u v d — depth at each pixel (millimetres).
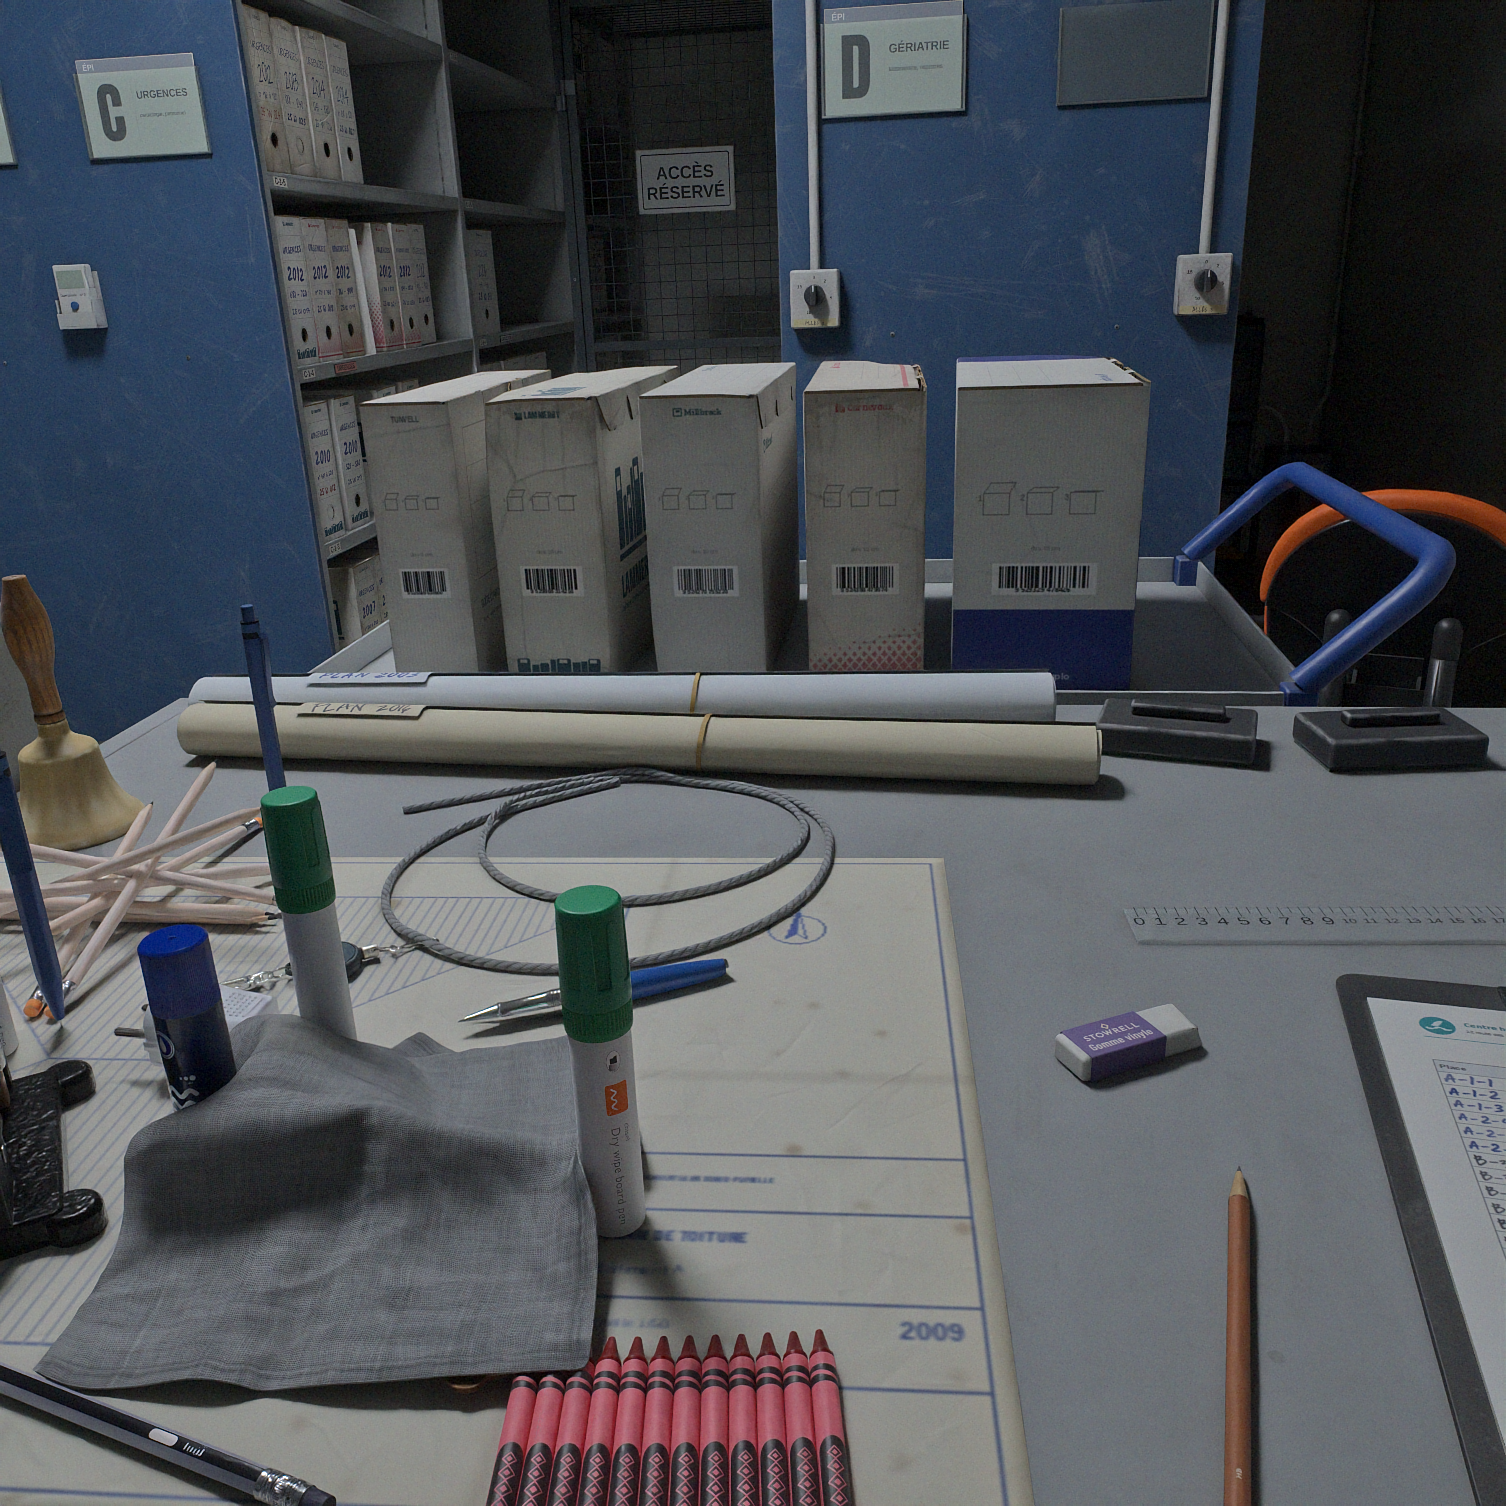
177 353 2318
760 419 1075
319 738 880
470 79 3344
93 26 2142
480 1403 382
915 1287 419
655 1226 450
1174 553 2205
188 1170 439
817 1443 358
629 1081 429
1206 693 1010
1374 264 4374
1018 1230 442
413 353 2875
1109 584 1068
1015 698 881
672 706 908
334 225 2497
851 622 1115
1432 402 3852
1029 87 1989
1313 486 1277
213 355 2311
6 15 2155
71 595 2517
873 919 655
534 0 3858
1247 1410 363
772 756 823
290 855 502
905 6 1970
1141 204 2024
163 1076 548
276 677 962
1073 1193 458
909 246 2091
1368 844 715
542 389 1165
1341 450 4701
